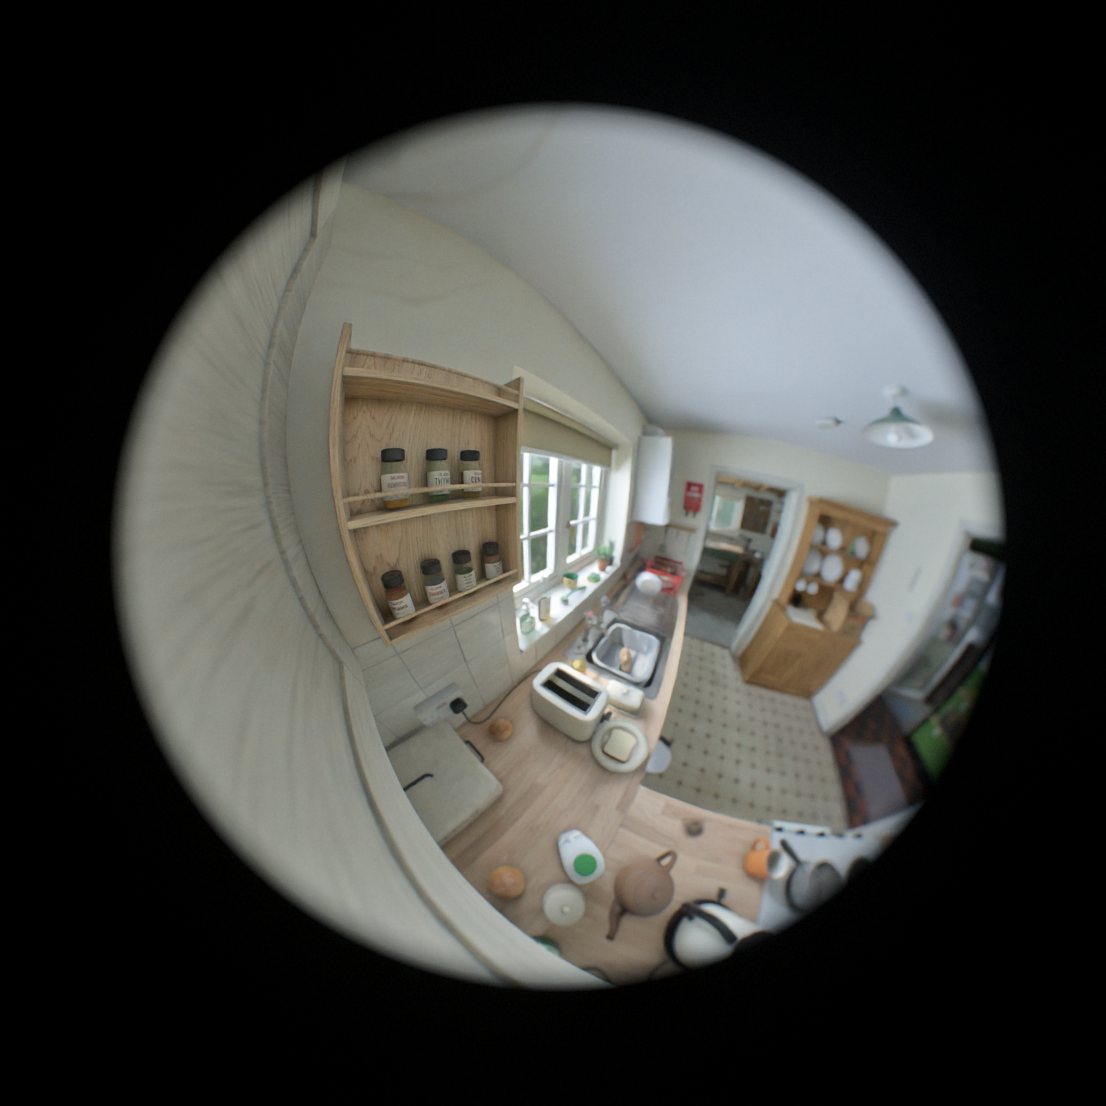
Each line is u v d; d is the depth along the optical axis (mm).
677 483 1681
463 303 201
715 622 2172
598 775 346
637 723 512
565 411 729
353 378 114
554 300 340
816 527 862
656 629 1021
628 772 344
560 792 299
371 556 249
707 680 1351
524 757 402
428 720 333
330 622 155
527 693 651
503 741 448
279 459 75
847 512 564
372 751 82
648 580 1304
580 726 421
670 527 1817
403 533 293
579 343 522
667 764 596
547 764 385
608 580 1375
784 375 332
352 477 196
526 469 796
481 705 551
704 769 614
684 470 1602
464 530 404
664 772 681
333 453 128
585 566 1435
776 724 672
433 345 213
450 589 402
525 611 726
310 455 133
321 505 167
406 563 308
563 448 832
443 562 376
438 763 256
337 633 164
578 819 220
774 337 207
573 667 691
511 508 423
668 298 259
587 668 784
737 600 2623
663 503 1322
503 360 341
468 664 478
